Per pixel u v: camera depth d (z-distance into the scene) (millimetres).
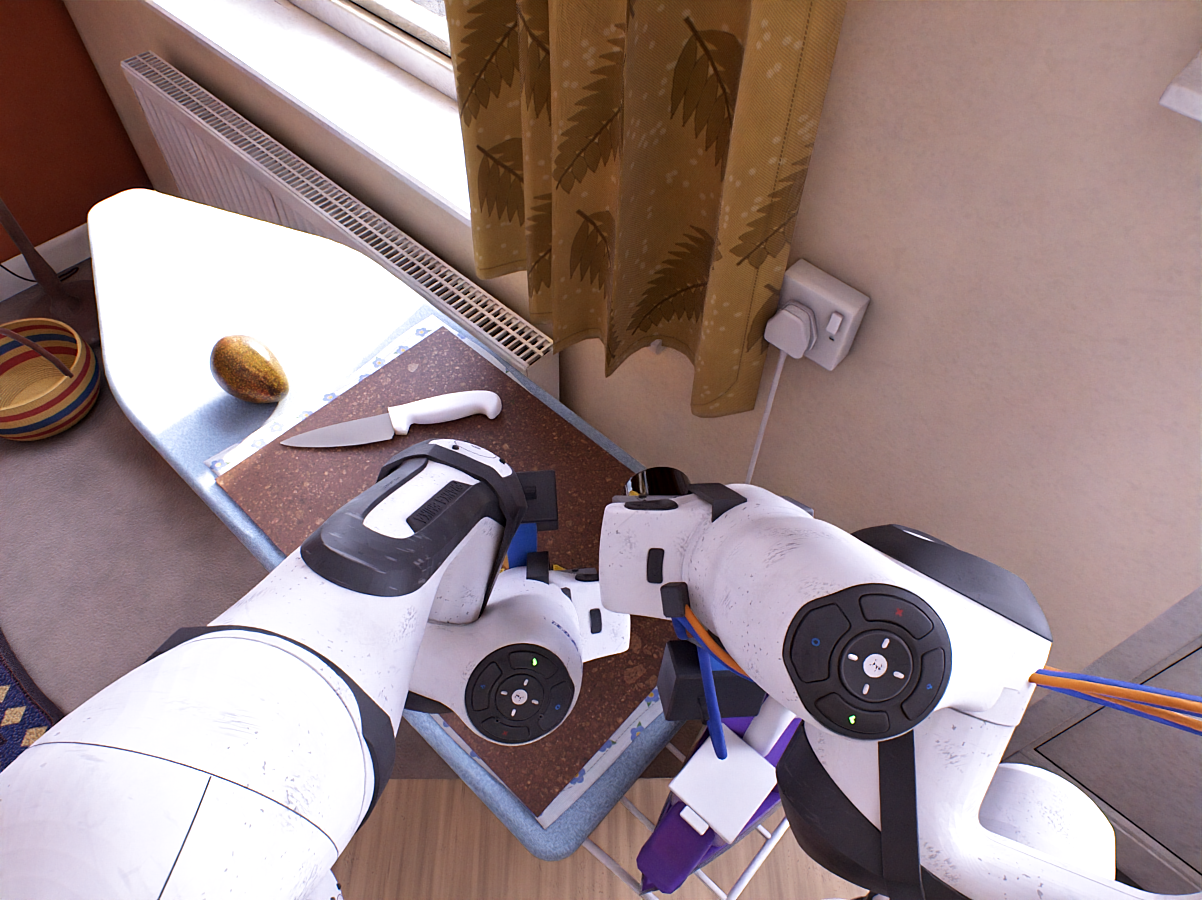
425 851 836
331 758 295
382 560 381
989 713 390
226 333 1043
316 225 1430
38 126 2099
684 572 463
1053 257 651
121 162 2312
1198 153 540
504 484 544
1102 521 770
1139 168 570
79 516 1870
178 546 1834
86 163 2242
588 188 850
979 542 902
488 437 954
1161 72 527
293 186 1438
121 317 1053
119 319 1051
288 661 314
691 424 1164
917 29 619
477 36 833
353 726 319
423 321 1066
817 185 769
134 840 222
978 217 676
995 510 857
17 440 1948
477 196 992
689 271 926
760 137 664
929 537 450
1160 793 1318
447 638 528
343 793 299
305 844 270
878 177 719
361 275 1116
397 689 364
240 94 1574
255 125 1613
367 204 1472
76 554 1812
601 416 1336
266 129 1587
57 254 2309
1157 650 1123
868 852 394
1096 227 614
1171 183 562
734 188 704
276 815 258
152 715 255
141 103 1708
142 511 1884
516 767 735
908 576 360
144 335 1036
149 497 1907
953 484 877
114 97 2160
